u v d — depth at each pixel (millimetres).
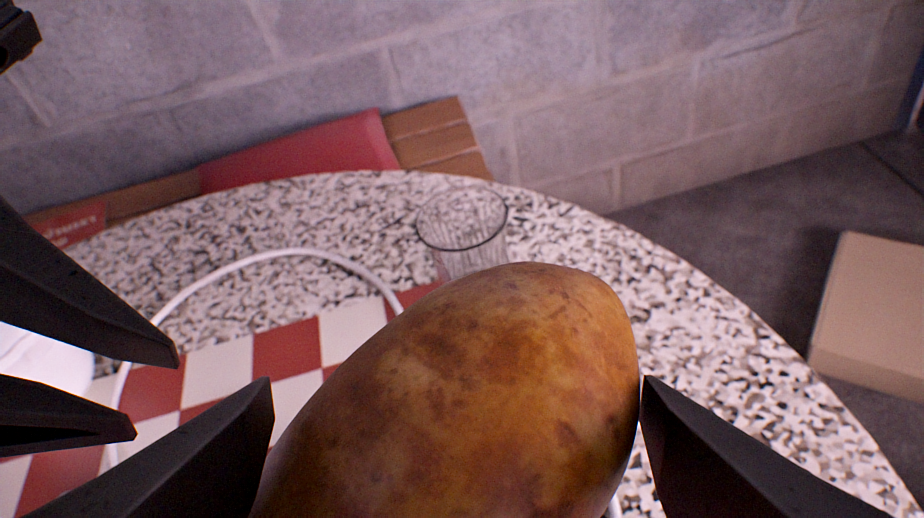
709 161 1490
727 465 92
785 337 1219
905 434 1058
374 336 128
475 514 99
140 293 531
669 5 1198
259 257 529
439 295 126
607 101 1313
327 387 122
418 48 1145
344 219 551
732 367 389
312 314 480
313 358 451
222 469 101
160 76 1080
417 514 99
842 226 1381
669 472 110
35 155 1126
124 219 1097
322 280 504
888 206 1397
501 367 108
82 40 1016
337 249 526
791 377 378
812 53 1347
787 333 1224
